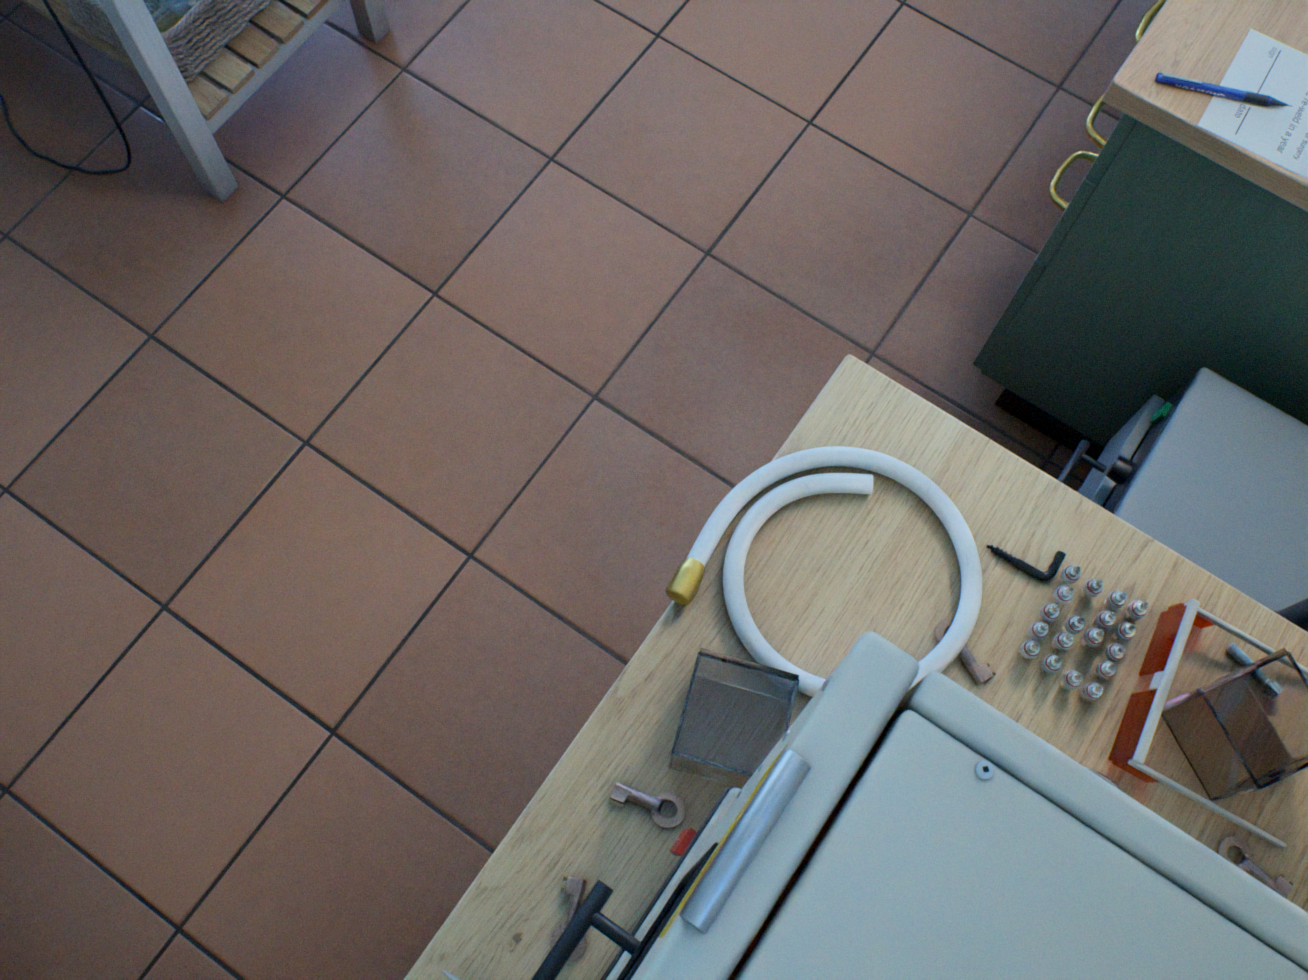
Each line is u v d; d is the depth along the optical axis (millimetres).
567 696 1798
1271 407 1432
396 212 2079
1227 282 1435
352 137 2130
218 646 1815
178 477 1904
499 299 2025
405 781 1751
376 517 1888
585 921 746
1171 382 1646
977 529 1000
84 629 1817
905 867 368
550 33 2218
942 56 2218
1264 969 360
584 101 2167
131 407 1944
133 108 2143
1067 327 1684
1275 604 1348
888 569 987
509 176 2109
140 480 1901
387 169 2109
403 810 1736
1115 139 1363
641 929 795
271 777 1748
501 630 1830
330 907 1689
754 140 2146
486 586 1853
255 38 1979
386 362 1981
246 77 1957
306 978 1656
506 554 1872
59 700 1780
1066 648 947
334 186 2095
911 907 364
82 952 1662
